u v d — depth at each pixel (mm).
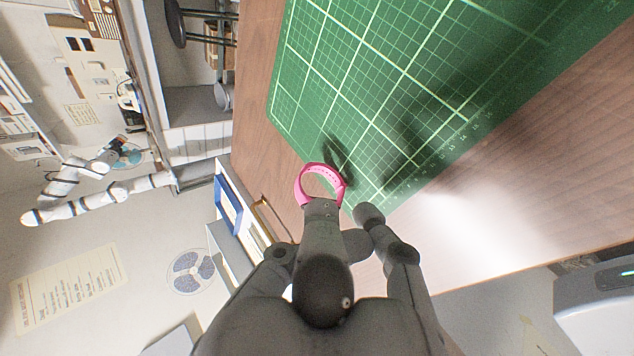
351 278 68
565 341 579
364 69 184
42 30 1411
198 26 1944
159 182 1707
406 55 156
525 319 576
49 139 1707
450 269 189
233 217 585
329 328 61
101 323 1671
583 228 120
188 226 2360
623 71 95
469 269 176
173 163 2125
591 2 94
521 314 583
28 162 1899
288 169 337
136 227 2171
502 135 133
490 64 125
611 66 97
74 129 1934
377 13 162
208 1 1853
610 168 106
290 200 366
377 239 151
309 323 63
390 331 55
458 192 163
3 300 1561
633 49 91
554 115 115
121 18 1169
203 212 2518
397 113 176
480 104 134
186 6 1786
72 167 1402
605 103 101
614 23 91
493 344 494
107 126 2086
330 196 281
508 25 114
